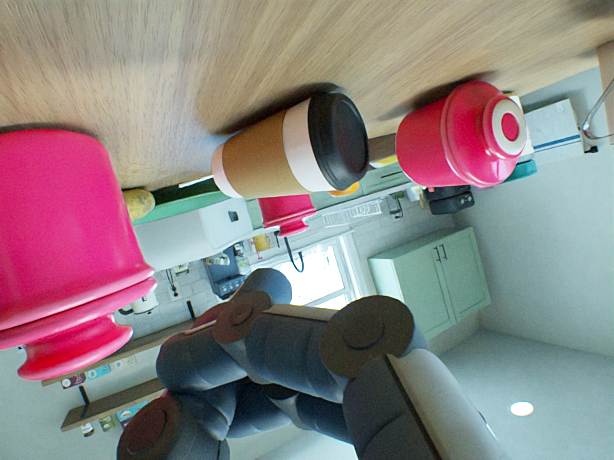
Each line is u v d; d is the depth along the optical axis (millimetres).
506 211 2678
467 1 150
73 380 1837
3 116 126
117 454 75
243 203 1481
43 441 1863
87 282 143
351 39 161
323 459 2159
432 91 323
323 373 61
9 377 1832
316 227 2651
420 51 203
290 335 68
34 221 134
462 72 280
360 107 306
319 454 2219
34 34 88
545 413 1911
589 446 1536
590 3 180
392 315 60
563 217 2273
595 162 1988
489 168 315
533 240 2530
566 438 1662
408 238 2972
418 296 2582
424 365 50
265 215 601
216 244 803
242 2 109
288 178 226
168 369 83
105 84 132
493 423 1998
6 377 1825
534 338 2726
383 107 333
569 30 228
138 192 355
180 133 228
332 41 158
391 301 62
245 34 130
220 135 263
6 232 128
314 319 68
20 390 1848
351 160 225
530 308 2698
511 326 2914
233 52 141
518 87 430
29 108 128
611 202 1961
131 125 186
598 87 1845
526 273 2656
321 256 2687
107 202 164
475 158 308
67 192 145
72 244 142
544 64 328
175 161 302
